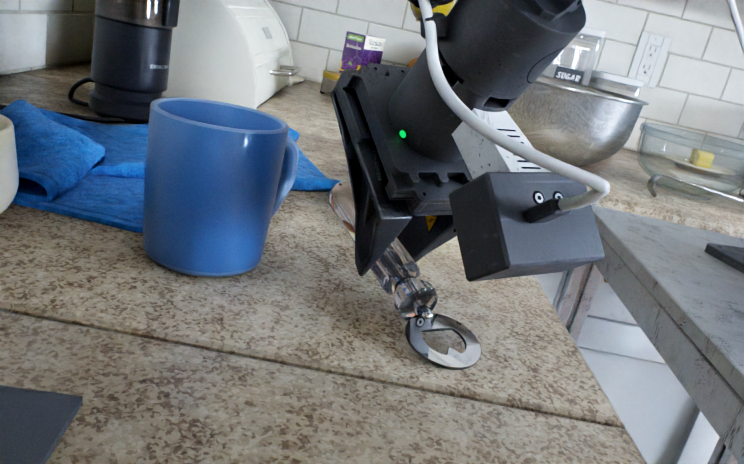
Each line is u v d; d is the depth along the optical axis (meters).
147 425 0.258
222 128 0.358
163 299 0.359
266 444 0.262
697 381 0.512
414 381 0.334
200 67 0.908
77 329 0.312
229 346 0.328
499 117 0.336
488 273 0.297
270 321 0.361
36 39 0.891
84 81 0.753
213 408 0.277
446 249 0.545
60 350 0.293
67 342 0.300
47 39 0.922
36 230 0.409
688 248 0.763
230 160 0.366
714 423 0.476
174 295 0.366
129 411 0.264
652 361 1.014
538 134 1.021
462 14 0.310
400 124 0.361
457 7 0.316
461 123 0.341
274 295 0.393
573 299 0.888
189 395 0.282
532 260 0.292
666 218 0.926
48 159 0.472
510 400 0.336
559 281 0.967
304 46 1.462
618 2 1.425
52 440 0.234
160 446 0.248
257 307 0.373
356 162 0.407
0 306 0.320
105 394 0.271
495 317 0.432
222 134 0.359
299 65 1.475
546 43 0.298
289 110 1.037
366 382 0.322
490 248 0.294
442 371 0.349
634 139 1.523
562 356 0.397
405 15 1.440
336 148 0.837
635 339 0.998
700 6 1.426
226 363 0.312
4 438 0.229
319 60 1.471
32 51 0.887
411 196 0.361
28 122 0.508
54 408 0.250
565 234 0.308
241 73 0.910
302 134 0.876
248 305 0.373
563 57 1.464
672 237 0.800
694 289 0.614
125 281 0.369
